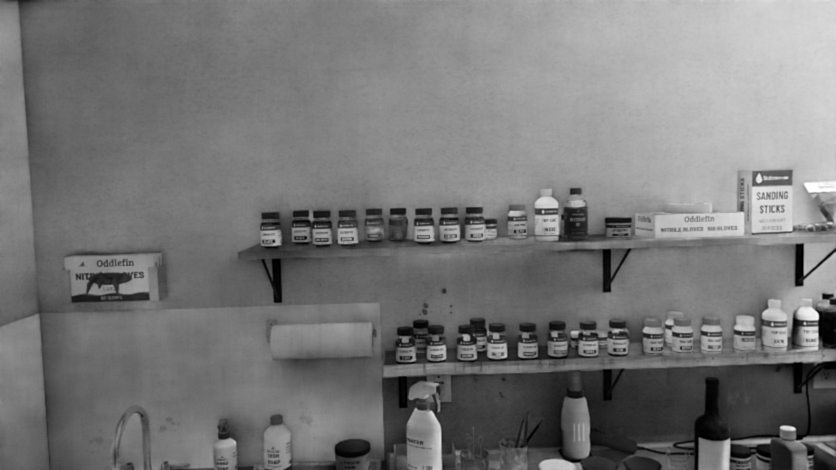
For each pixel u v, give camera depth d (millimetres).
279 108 1806
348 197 1829
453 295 1858
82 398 1839
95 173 1801
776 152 1861
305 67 1800
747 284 1885
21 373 1725
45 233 1807
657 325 1716
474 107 1823
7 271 1680
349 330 1736
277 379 1854
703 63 1837
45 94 1782
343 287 1846
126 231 1815
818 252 1885
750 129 1854
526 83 1824
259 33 1790
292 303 1844
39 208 1802
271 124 1808
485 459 1644
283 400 1859
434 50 1809
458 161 1832
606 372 1881
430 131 1824
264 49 1793
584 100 1832
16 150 1735
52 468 1850
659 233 1666
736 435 1914
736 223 1679
